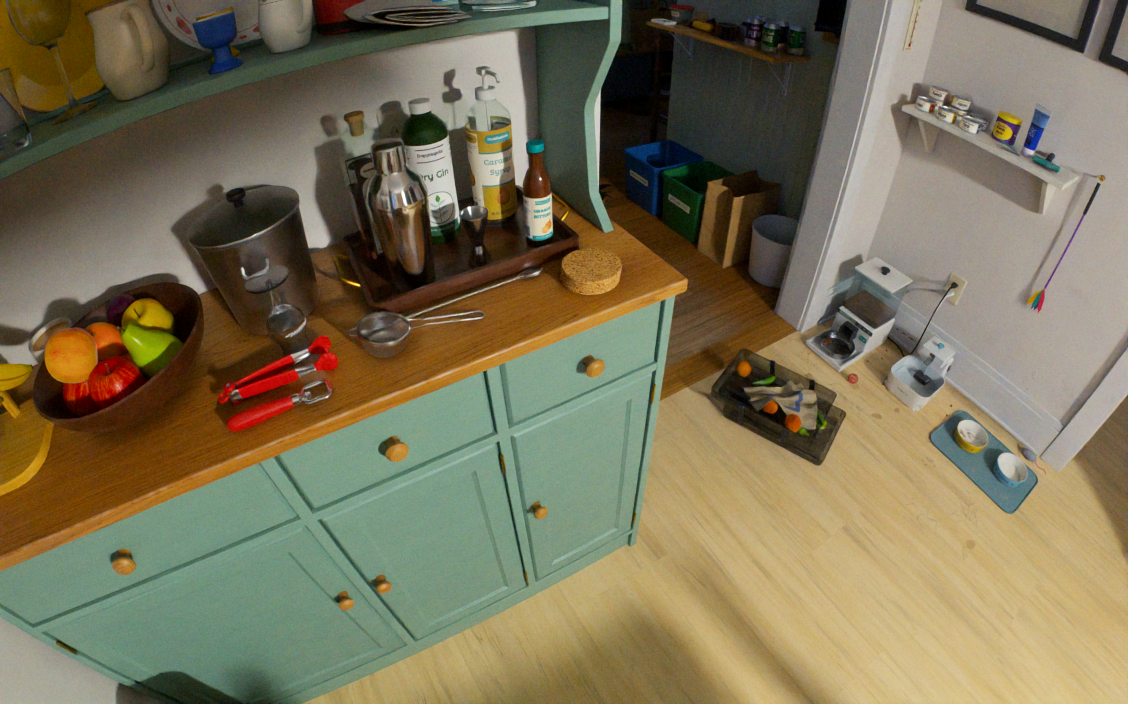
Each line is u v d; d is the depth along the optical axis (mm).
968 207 1595
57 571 493
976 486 1528
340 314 744
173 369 547
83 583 528
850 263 2025
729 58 2281
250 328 698
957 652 1140
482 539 1002
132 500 496
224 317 741
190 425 583
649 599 1317
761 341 2047
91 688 605
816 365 1956
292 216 647
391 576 906
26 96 446
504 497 942
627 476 1150
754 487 1568
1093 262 1255
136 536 546
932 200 1712
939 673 1106
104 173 595
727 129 2490
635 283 798
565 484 1039
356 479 714
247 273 627
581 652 1213
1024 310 1528
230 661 812
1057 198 1297
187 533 593
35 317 626
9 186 508
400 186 648
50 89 466
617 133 3667
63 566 496
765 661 1181
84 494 492
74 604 534
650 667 1183
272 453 578
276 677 926
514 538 1056
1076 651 1072
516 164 1000
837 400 1825
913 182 1754
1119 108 1020
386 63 754
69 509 474
